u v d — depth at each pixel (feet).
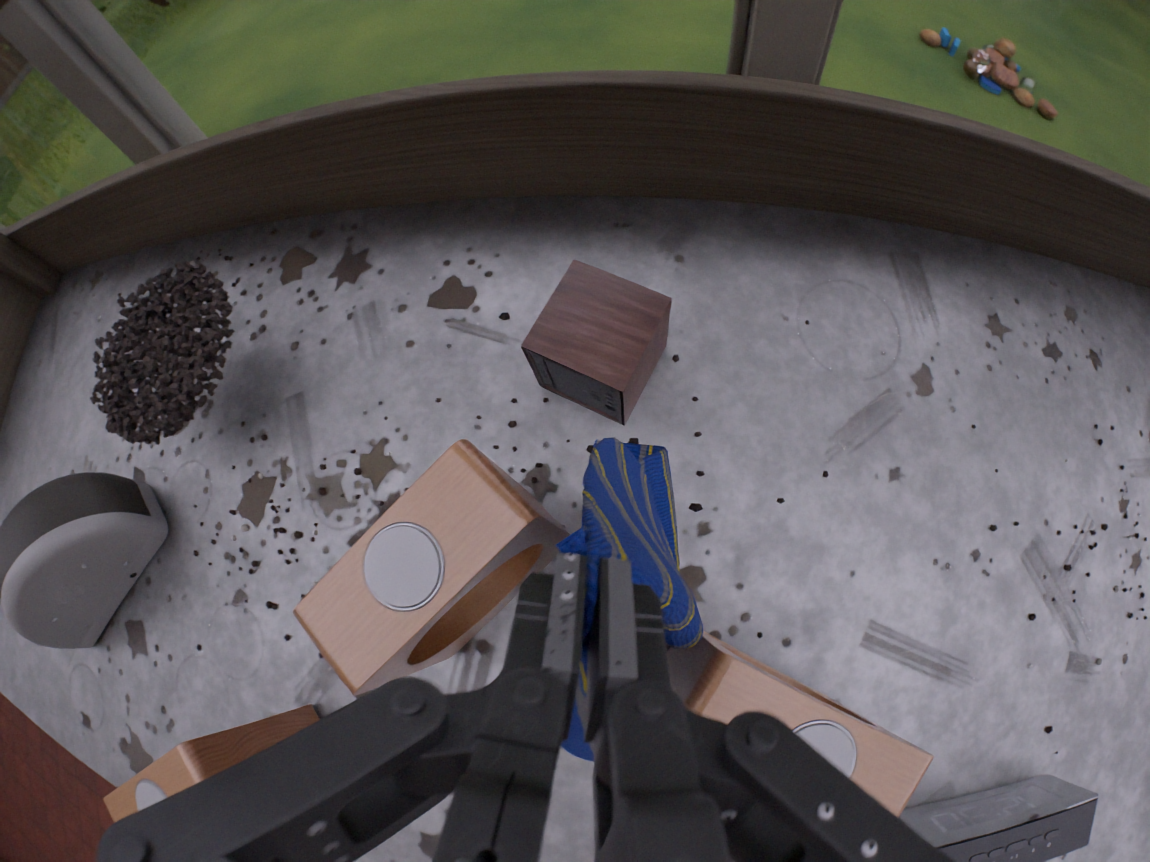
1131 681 0.720
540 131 1.026
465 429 1.108
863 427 1.003
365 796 0.232
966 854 0.565
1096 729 0.712
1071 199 0.815
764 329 1.088
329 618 0.616
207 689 1.013
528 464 1.070
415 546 0.624
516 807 0.175
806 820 0.183
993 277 1.052
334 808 0.181
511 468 1.071
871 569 0.925
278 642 1.028
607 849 0.202
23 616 0.786
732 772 0.222
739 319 1.101
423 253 1.251
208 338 0.978
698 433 1.036
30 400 1.393
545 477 1.058
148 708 1.012
